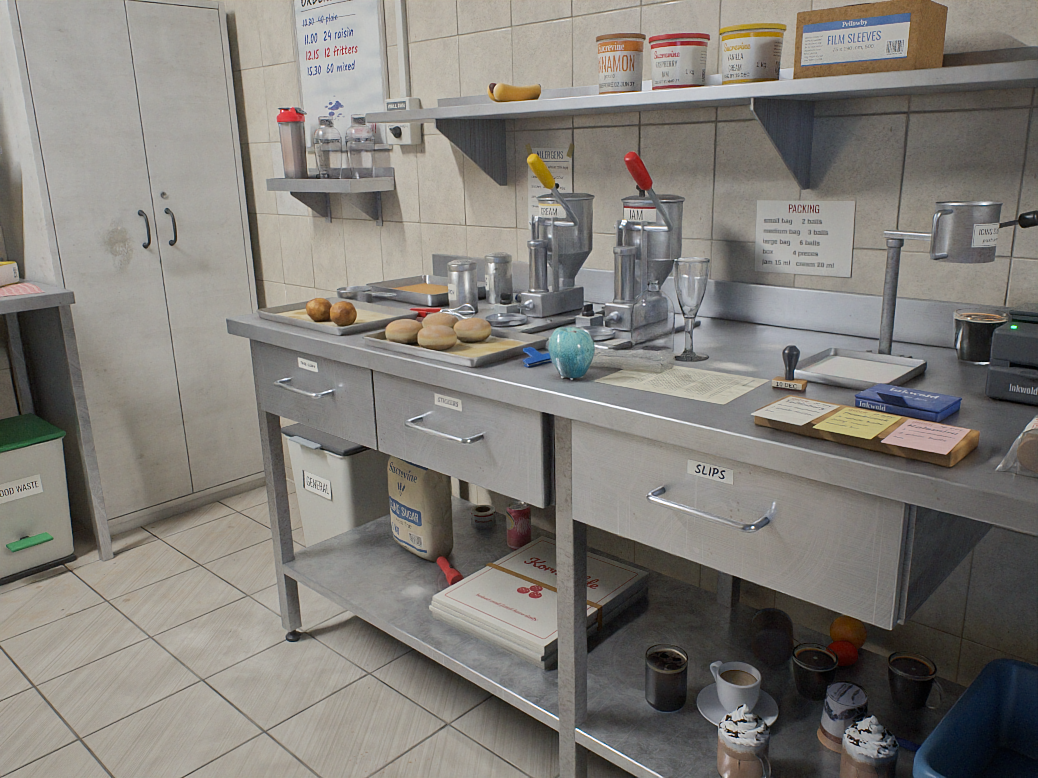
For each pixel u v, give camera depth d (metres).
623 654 1.803
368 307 2.112
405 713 2.011
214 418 3.204
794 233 1.763
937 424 1.094
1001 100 1.459
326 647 2.289
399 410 1.708
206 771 1.839
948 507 0.979
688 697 1.657
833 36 1.409
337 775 1.816
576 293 1.979
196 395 3.136
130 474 3.005
